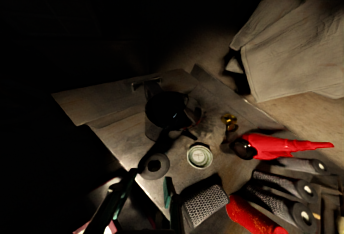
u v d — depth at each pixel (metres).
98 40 0.466
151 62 0.756
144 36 0.576
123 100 0.267
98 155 0.865
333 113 0.287
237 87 0.429
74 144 0.861
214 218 0.246
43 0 0.307
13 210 0.605
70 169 0.770
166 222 0.659
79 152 0.841
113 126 0.300
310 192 0.233
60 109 0.415
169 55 0.578
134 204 0.601
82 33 0.422
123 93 0.280
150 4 0.448
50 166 0.750
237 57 0.248
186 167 0.292
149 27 0.534
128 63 0.665
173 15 0.411
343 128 0.293
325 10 0.132
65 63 0.475
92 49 0.484
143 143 0.297
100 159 0.853
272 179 0.279
